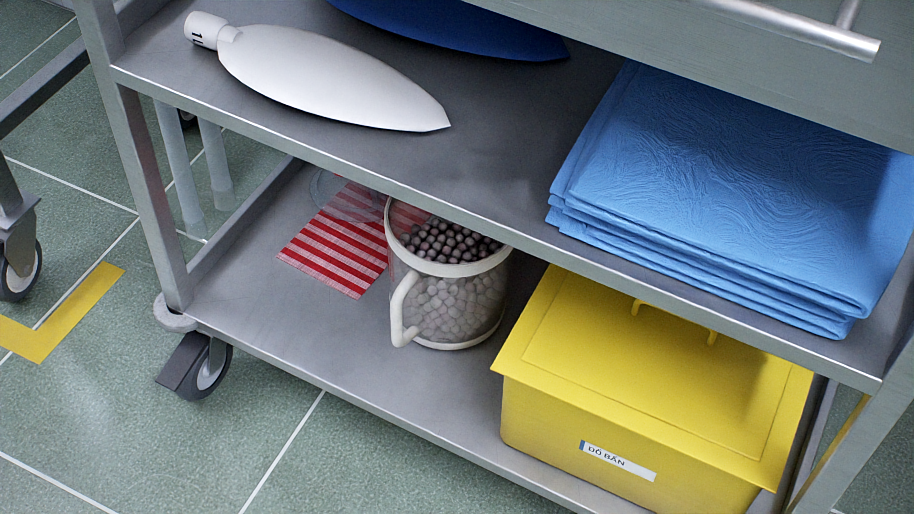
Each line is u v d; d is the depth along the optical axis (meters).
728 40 0.560
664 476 0.963
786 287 0.696
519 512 1.191
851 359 0.706
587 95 0.879
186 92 0.864
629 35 0.590
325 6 0.950
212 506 1.183
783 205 0.730
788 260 0.695
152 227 1.058
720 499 0.945
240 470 1.214
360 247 1.244
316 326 1.167
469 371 1.134
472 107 0.864
